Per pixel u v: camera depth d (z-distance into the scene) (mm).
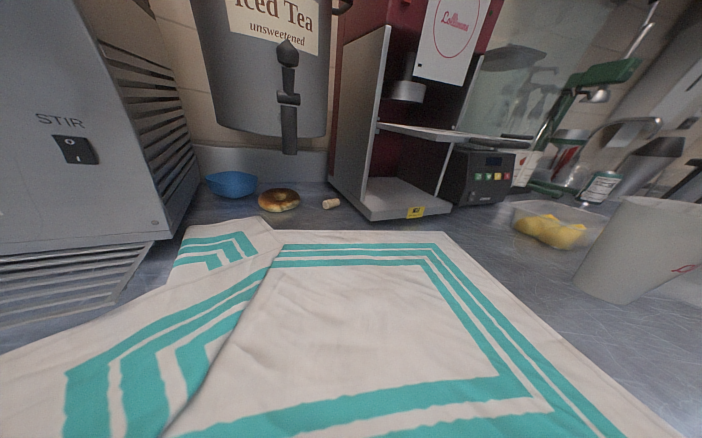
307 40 346
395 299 296
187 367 185
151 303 245
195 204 482
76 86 239
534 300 336
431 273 361
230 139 593
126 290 269
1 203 260
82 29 227
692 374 274
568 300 347
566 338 283
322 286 300
